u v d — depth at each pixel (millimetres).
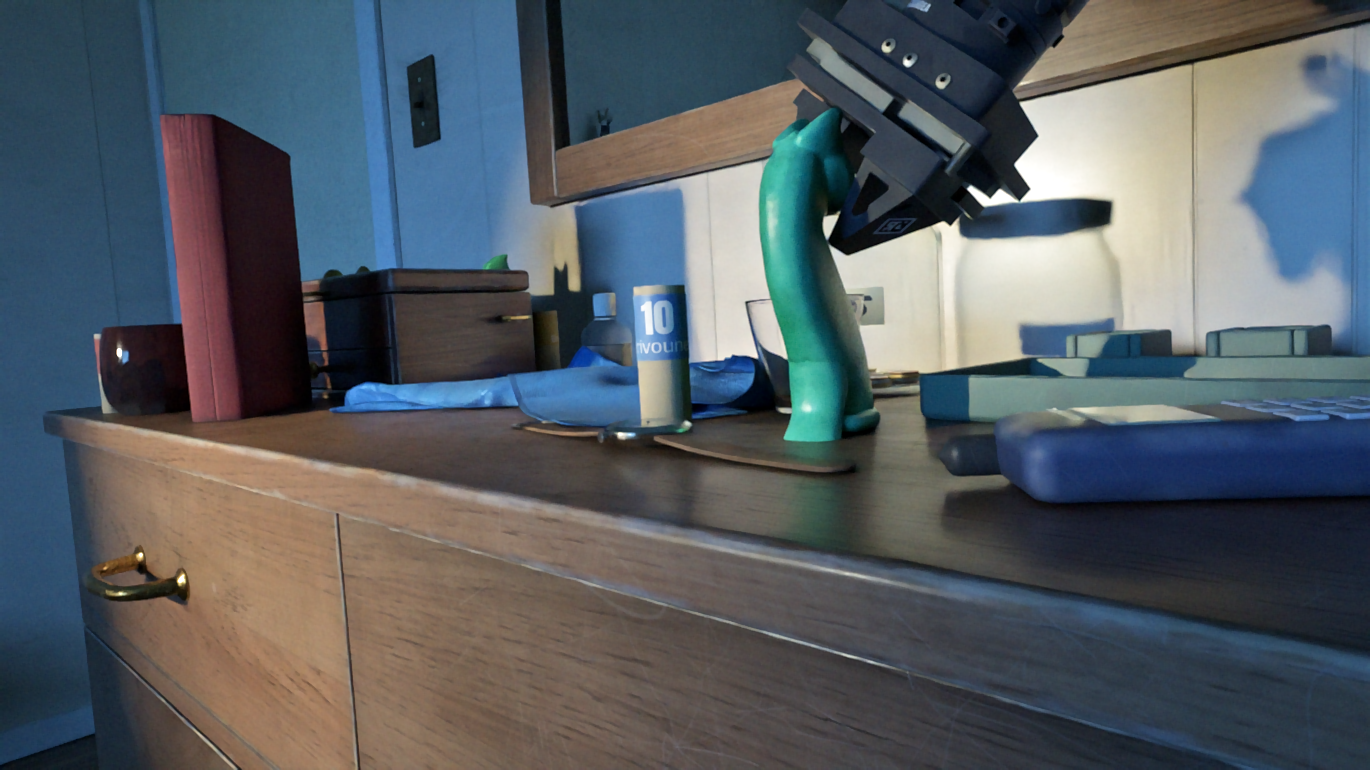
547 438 418
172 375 720
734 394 501
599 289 960
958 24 327
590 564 251
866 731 202
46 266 1882
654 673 254
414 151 1214
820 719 212
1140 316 572
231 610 529
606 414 501
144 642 692
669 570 227
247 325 638
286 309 716
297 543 443
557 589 285
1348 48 485
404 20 1197
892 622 180
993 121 325
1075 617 154
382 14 1239
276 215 708
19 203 1847
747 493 261
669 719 251
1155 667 145
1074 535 195
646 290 402
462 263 1154
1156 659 144
